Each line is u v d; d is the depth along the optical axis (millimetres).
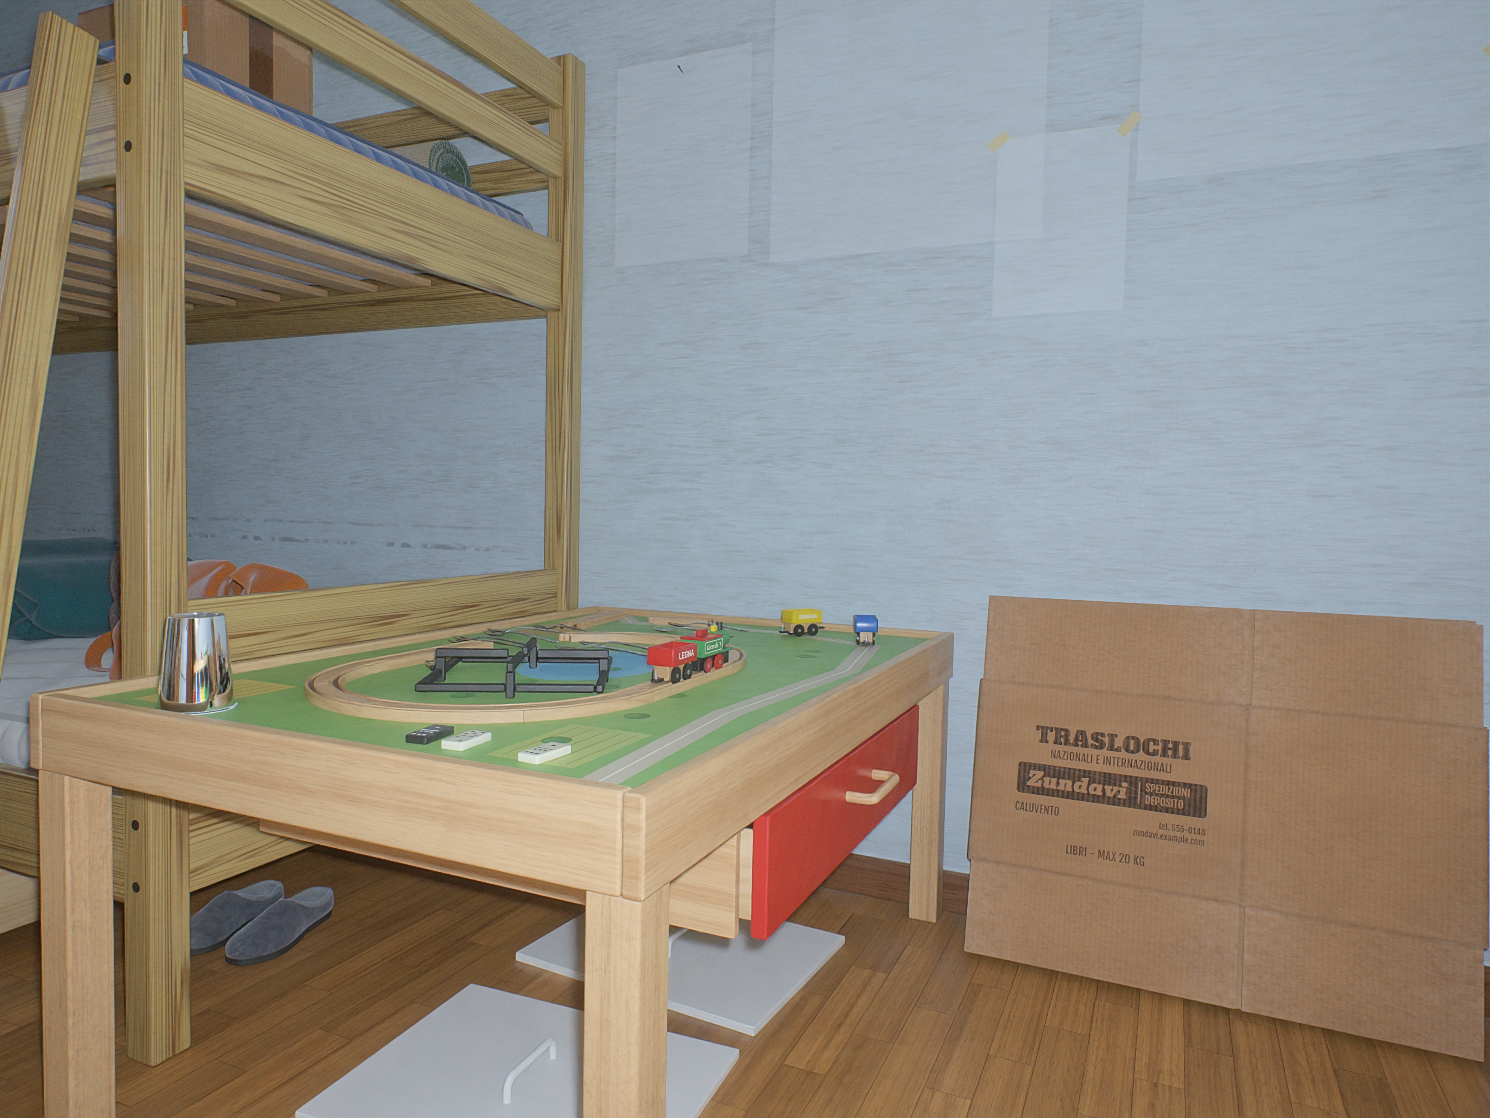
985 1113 1158
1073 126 1608
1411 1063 1284
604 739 925
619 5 1961
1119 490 1599
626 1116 731
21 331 1107
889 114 1737
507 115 1789
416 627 1628
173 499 1206
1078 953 1488
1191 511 1555
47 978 1037
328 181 1424
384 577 2286
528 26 2056
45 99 1121
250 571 1694
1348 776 1389
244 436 2468
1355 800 1380
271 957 1501
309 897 1673
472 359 2152
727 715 1043
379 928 1621
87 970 1039
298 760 858
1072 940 1495
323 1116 1106
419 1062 1216
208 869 1290
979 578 1701
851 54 1762
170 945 1227
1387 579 1447
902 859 1779
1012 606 1625
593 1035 741
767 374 1855
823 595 1824
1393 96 1421
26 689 1535
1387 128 1426
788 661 1417
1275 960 1383
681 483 1943
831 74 1779
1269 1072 1256
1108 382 1600
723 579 1911
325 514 2359
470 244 1711
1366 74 1434
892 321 1749
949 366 1709
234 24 1560
